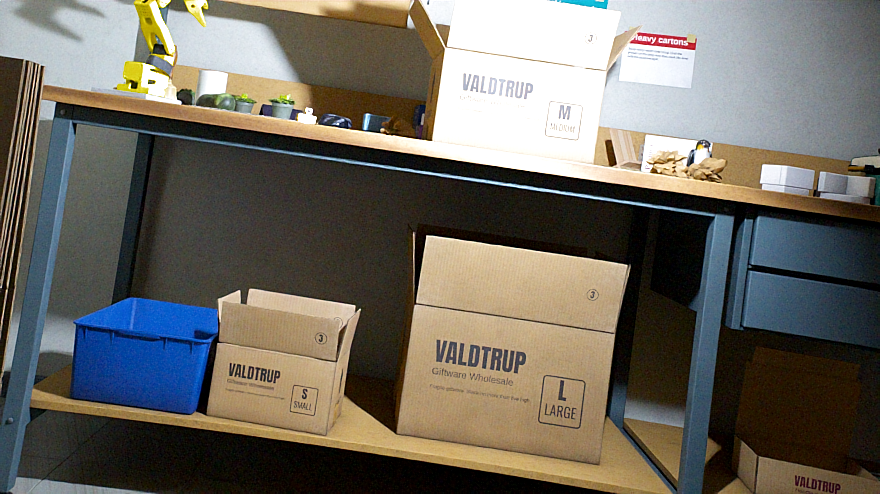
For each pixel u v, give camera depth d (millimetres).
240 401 2134
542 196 2793
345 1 2517
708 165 2202
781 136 2794
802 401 2348
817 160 2761
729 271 2107
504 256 2189
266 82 2776
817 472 2183
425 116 2394
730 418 2774
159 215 2798
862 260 2043
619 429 2676
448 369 2210
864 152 2791
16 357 2060
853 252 2044
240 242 2794
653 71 2798
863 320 2040
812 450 2361
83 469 2287
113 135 2804
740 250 2061
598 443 2217
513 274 2197
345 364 2260
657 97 2798
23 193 1441
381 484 2460
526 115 2160
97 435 2541
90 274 2795
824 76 2797
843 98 2795
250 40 2809
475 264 2193
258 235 2795
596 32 2139
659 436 2589
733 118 2796
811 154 2792
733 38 2801
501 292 2206
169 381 2122
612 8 2806
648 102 2798
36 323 2062
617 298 2209
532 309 2214
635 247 2716
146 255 2795
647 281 2785
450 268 2195
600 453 2218
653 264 2690
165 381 2122
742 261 2057
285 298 2340
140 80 2182
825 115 2794
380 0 2518
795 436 2361
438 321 2212
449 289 2205
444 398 2209
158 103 2029
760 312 2042
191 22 2811
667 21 2804
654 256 2691
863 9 2801
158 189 2800
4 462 2055
